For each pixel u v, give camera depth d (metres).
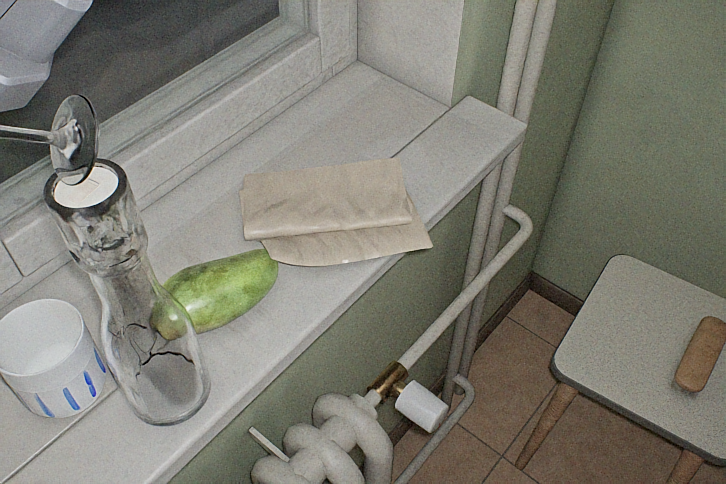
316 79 0.983
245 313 0.752
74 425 0.671
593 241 1.685
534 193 1.530
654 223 1.533
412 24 0.928
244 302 0.718
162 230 0.825
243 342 0.729
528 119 1.068
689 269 1.546
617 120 1.439
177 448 0.655
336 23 0.914
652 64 1.316
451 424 1.494
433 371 1.627
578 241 1.717
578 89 1.393
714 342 1.246
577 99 1.423
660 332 1.311
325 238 0.804
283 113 0.961
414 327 1.347
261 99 0.873
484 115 0.961
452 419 1.499
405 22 0.934
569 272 1.805
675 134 1.372
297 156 0.907
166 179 0.812
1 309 0.753
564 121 1.430
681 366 1.217
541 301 1.904
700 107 1.305
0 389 0.693
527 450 1.535
